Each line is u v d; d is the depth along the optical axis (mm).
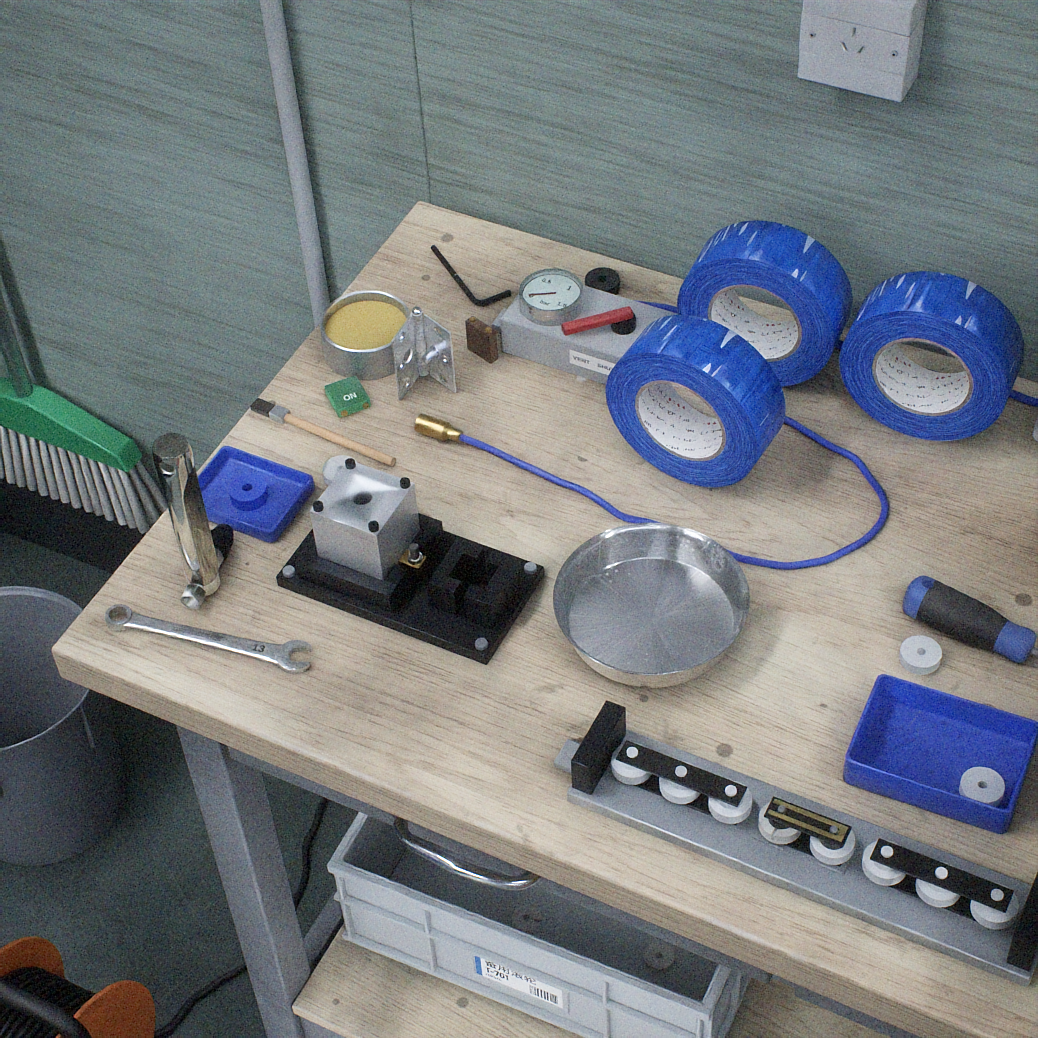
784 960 1366
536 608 1567
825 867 1386
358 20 1811
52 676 2480
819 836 1372
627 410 1626
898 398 1651
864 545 1594
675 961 2017
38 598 2377
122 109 2054
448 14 1755
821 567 1581
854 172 1667
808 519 1615
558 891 1573
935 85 1571
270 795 2484
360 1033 1996
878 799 1435
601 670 1496
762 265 1620
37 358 2464
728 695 1502
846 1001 1365
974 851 1404
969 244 1664
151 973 2329
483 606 1523
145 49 1974
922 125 1603
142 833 2457
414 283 1828
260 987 2018
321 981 2036
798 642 1533
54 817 2360
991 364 1578
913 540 1595
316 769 1495
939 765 1449
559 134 1792
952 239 1669
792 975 1375
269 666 1542
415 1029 1995
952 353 1587
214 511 1631
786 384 1705
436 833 1601
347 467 1560
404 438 1698
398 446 1692
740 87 1661
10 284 2377
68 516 2682
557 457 1674
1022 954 1316
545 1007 1980
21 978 2069
